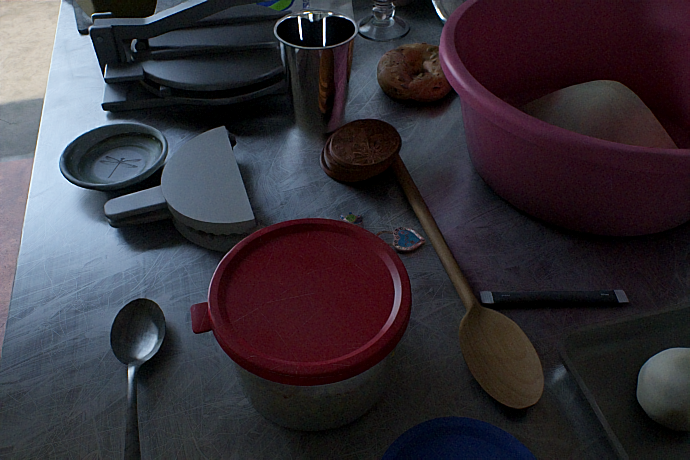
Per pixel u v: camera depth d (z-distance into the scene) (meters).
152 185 0.564
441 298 0.470
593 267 0.492
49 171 0.579
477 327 0.443
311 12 0.596
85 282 0.482
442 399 0.409
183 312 0.461
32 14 2.682
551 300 0.462
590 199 0.473
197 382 0.418
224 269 0.384
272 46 0.661
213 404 0.407
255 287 0.378
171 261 0.497
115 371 0.425
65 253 0.504
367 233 0.407
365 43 0.753
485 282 0.481
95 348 0.438
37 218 0.533
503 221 0.530
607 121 0.523
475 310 0.449
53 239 0.515
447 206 0.544
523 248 0.507
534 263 0.495
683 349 0.387
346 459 0.380
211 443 0.387
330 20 0.599
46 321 0.455
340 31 0.600
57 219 0.532
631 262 0.496
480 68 0.609
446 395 0.411
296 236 0.409
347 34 0.594
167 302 0.468
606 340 0.433
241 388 0.415
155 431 0.393
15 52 2.447
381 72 0.659
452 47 0.511
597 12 0.623
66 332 0.448
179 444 0.387
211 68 0.632
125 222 0.514
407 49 0.684
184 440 0.389
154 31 0.653
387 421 0.398
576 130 0.532
